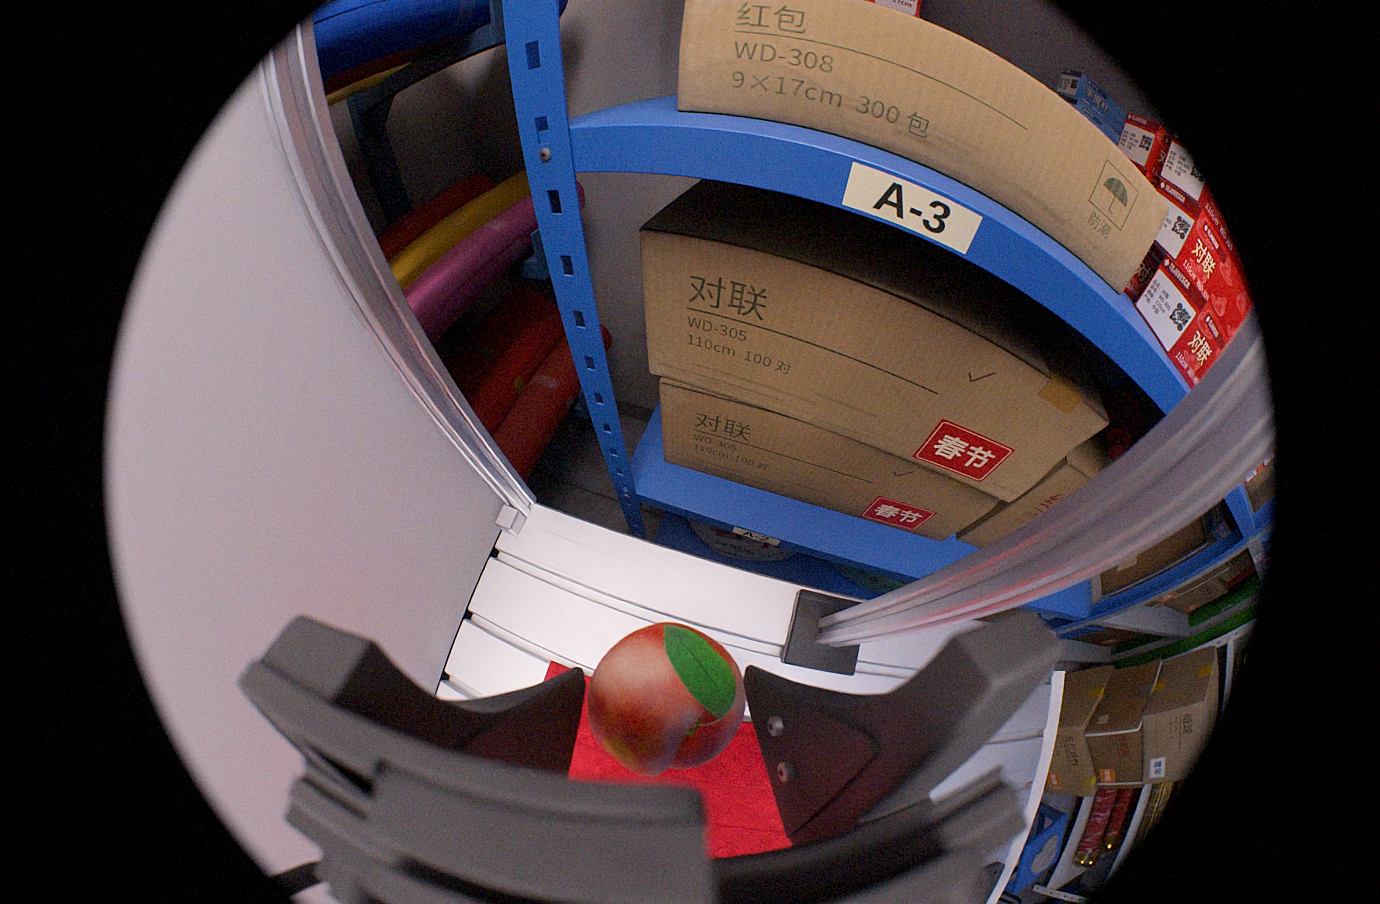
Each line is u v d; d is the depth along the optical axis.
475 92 0.407
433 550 0.211
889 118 0.126
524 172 0.493
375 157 0.307
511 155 0.557
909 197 0.123
